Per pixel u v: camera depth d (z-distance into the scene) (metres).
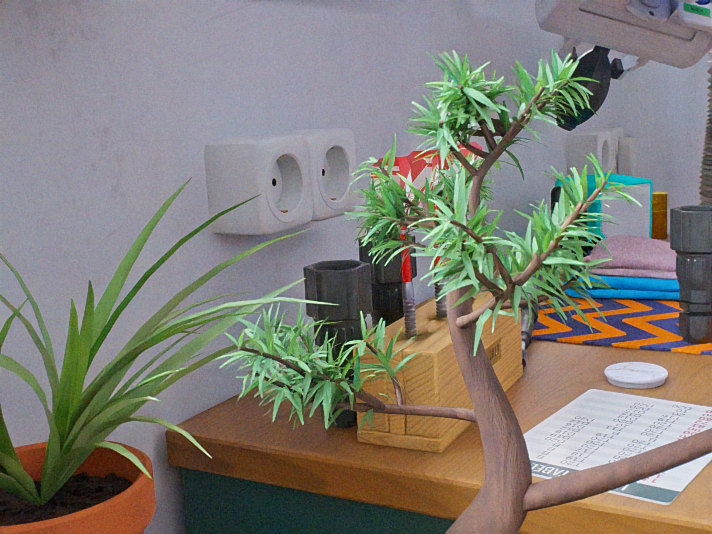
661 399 0.600
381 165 0.361
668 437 0.535
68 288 0.538
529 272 0.275
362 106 0.810
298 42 0.723
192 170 0.624
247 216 0.625
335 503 0.555
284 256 0.720
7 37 0.495
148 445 0.600
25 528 0.386
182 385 0.625
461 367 0.330
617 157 1.327
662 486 0.473
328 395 0.310
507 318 0.628
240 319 0.353
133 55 0.573
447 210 0.269
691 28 1.036
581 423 0.563
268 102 0.693
